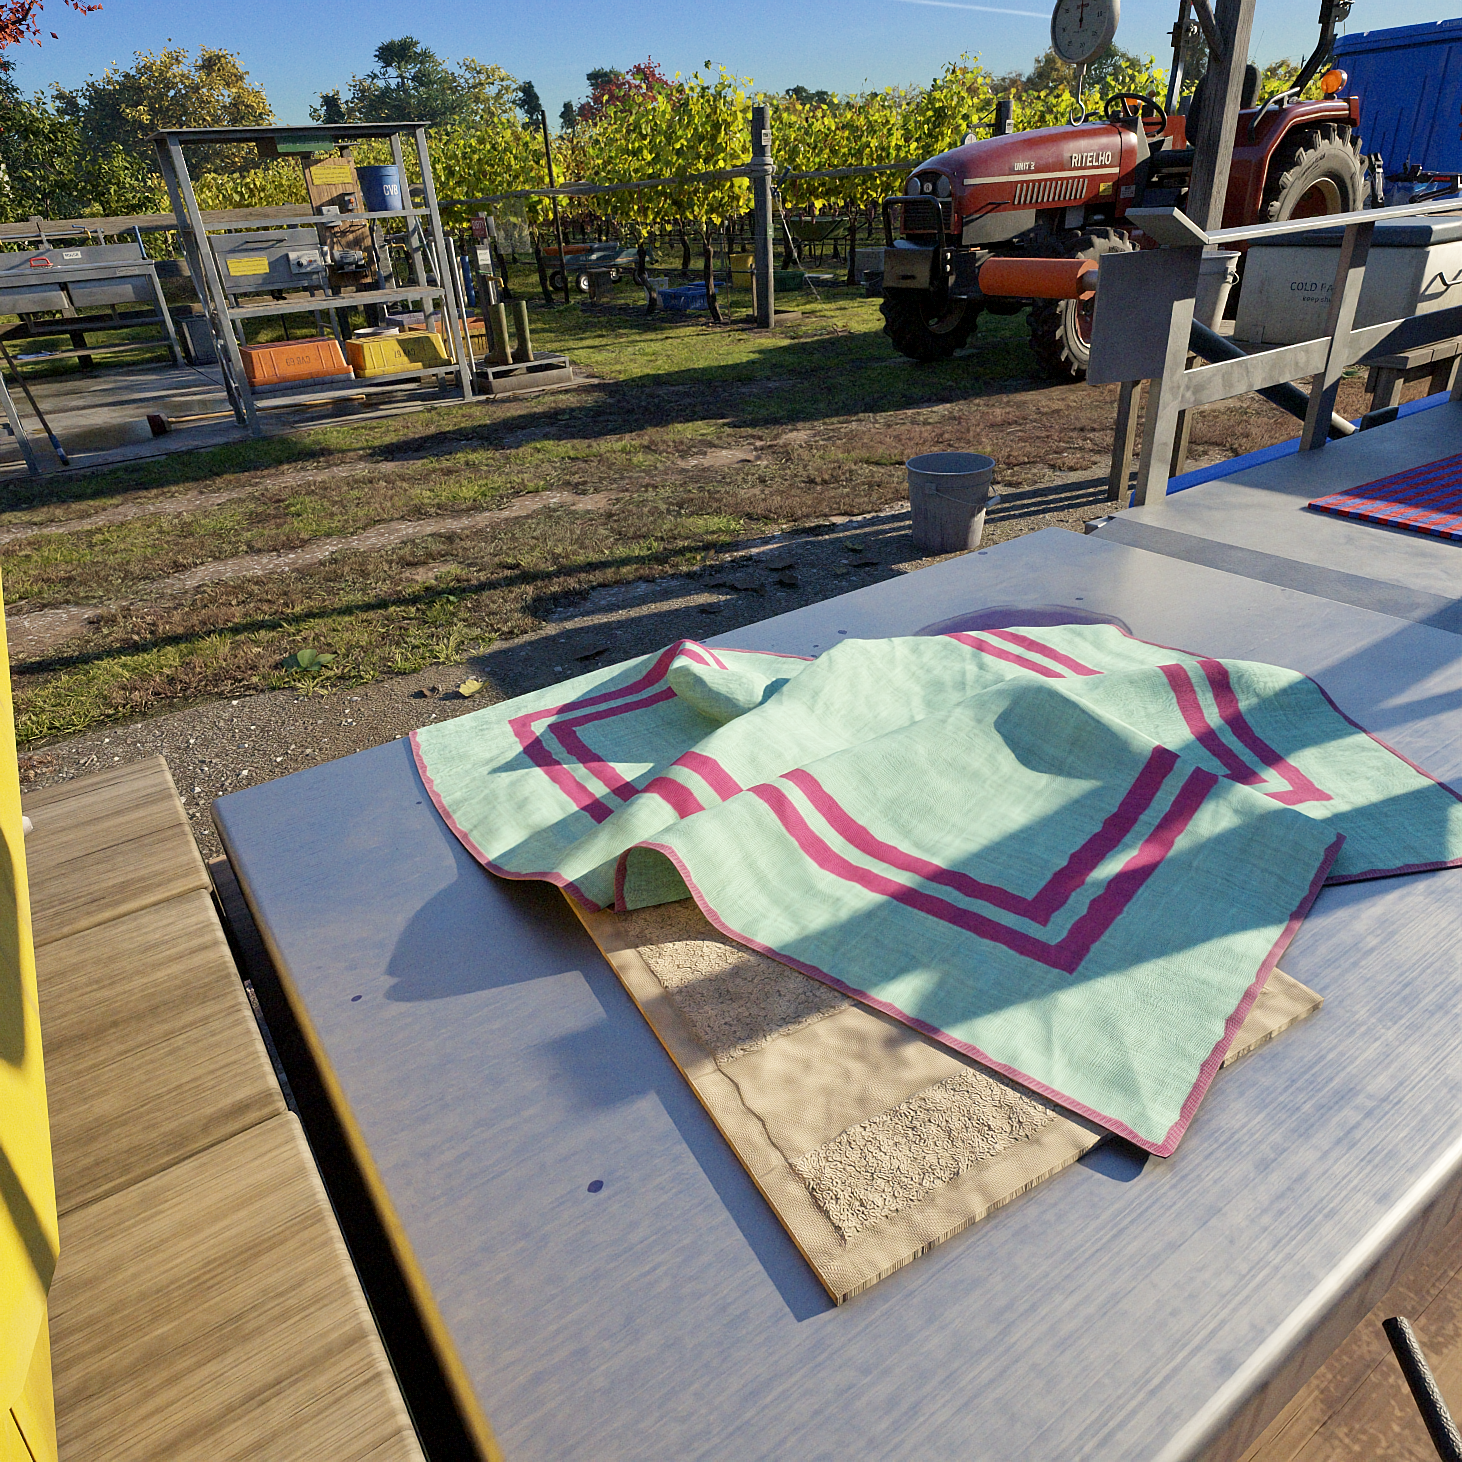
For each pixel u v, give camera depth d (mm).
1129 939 358
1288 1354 239
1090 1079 305
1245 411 4775
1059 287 813
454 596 3200
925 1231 266
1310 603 623
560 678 2631
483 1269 268
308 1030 353
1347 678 533
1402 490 794
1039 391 5562
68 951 397
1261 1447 285
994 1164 282
